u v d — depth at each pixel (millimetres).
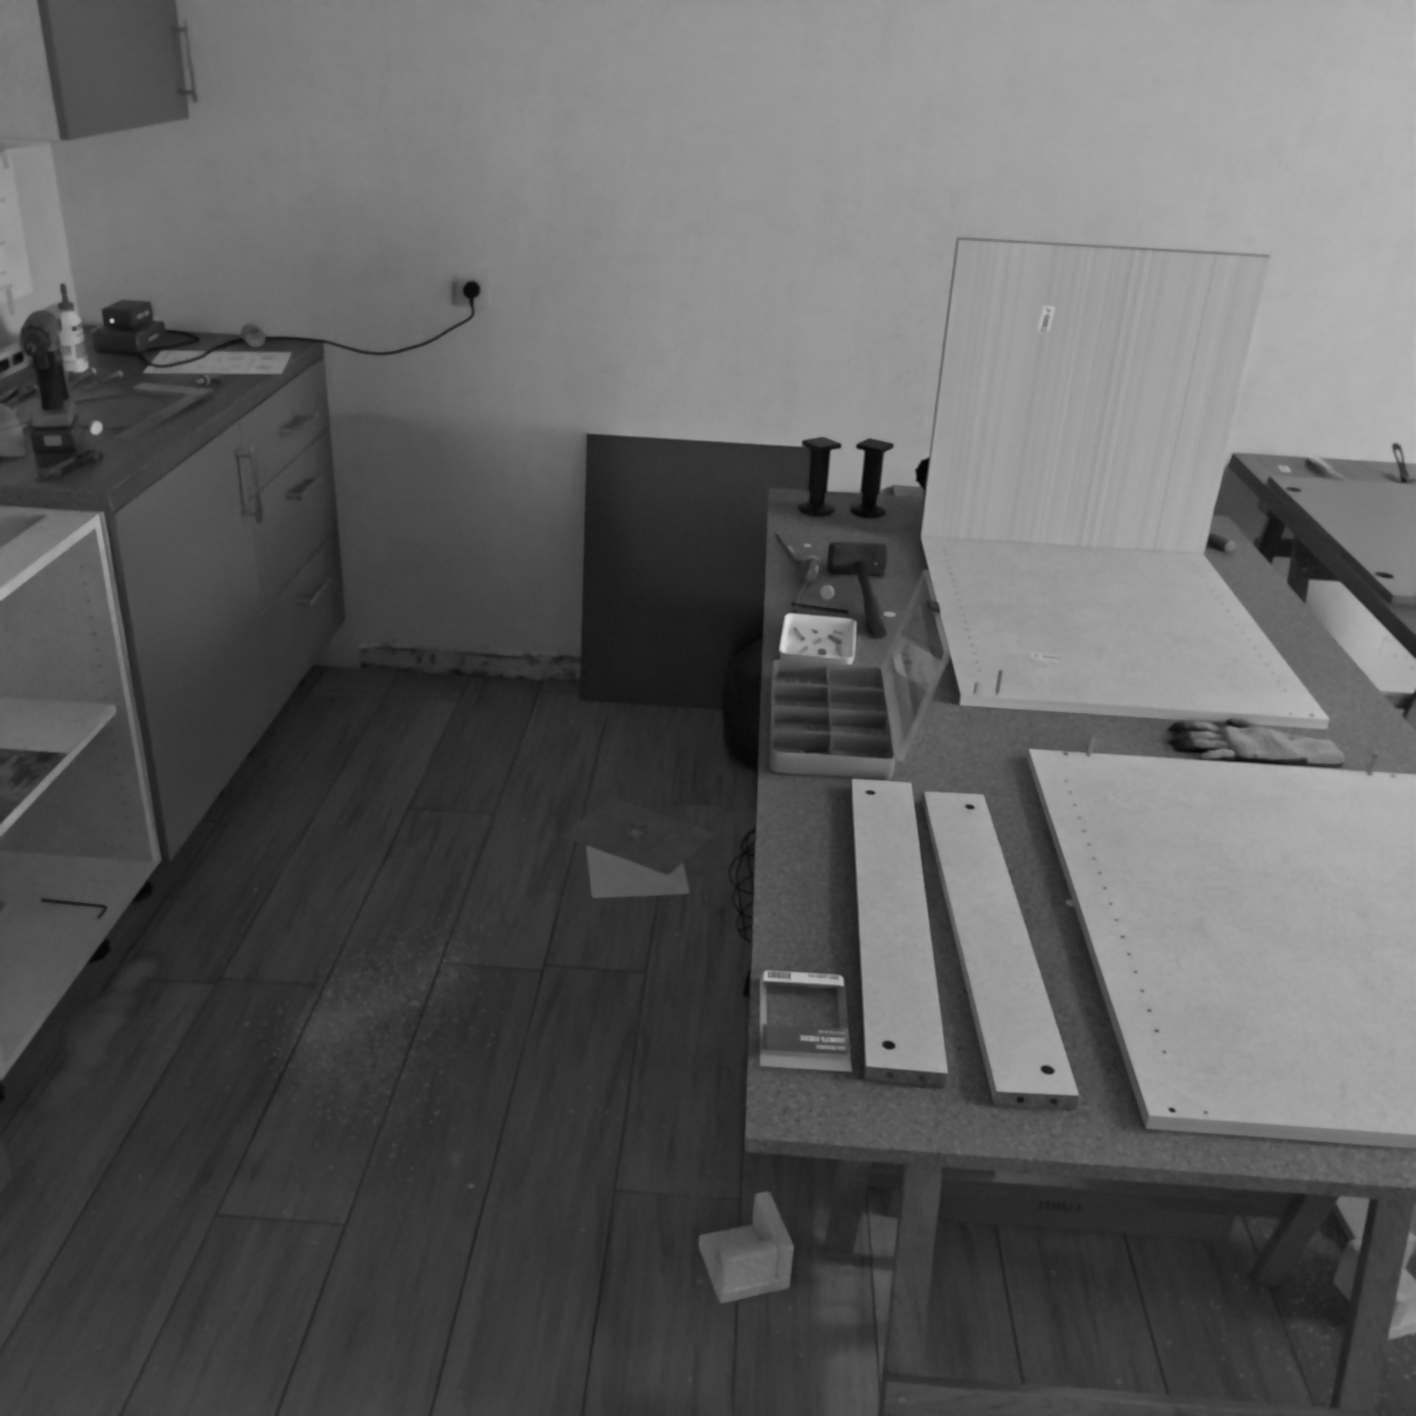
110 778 2554
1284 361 3303
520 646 3763
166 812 2635
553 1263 2049
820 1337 1956
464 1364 1891
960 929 1540
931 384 3375
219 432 2788
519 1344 1923
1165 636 2312
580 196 3218
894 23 3017
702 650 3638
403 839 3052
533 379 3422
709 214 3221
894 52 3043
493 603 3709
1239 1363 1950
